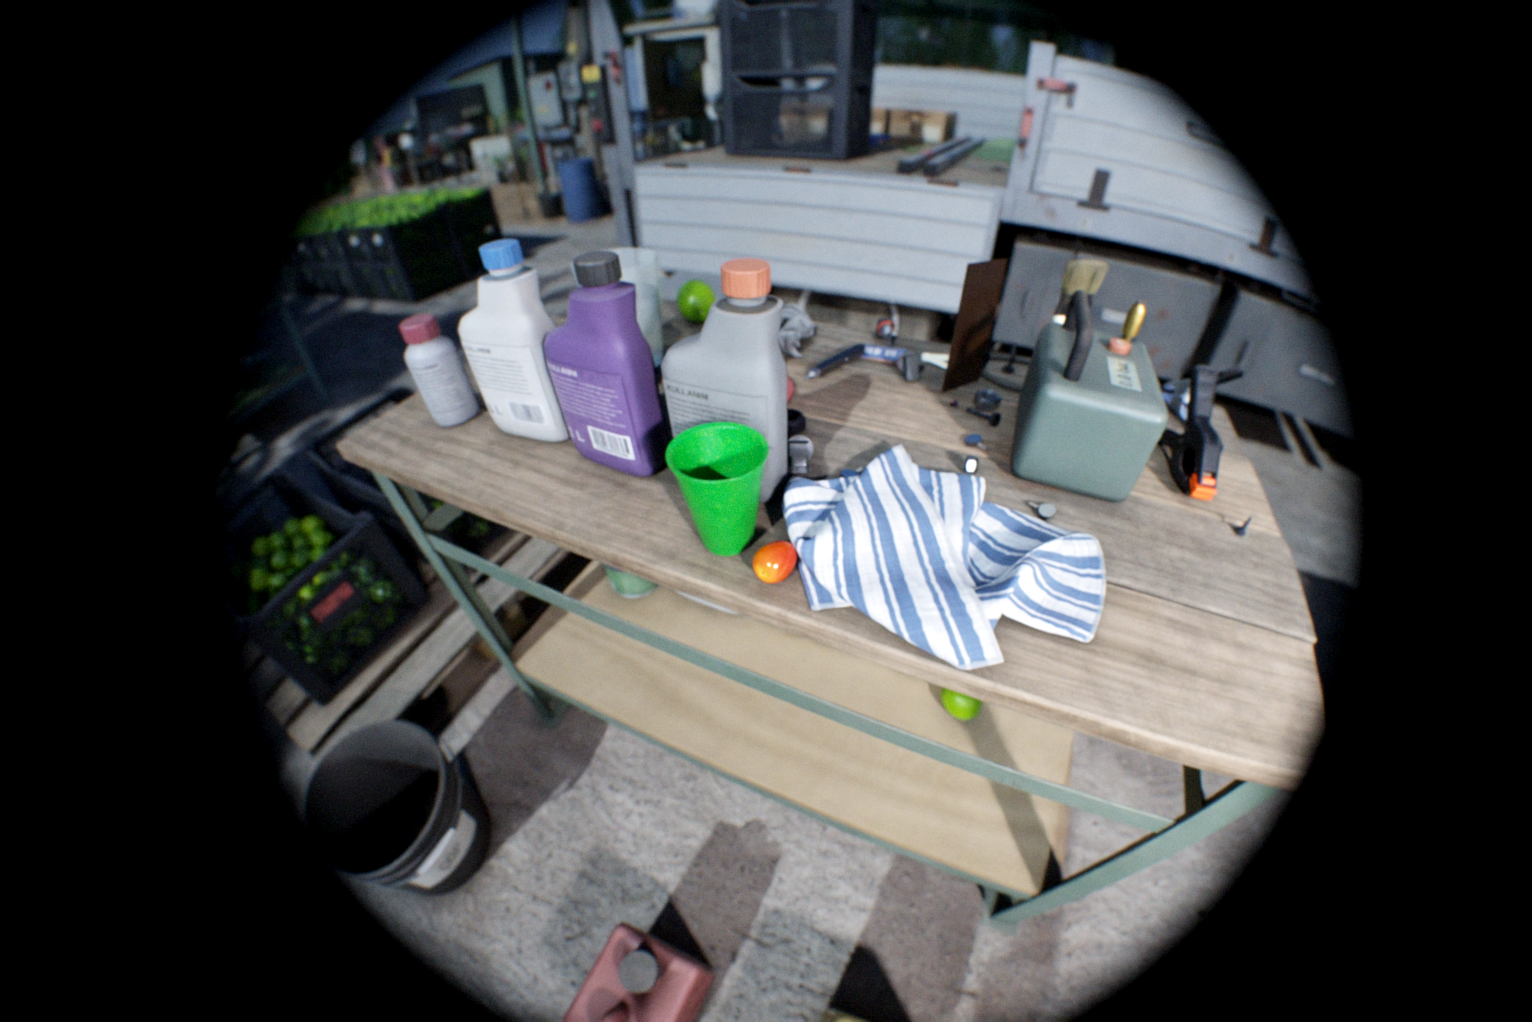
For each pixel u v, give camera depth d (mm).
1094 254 1591
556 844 954
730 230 1880
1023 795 804
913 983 784
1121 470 483
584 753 1099
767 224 1813
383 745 881
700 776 1067
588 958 806
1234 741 325
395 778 930
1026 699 364
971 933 841
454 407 616
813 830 987
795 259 1852
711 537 443
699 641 1033
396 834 933
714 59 7811
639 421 499
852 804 802
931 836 763
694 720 909
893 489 506
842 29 1535
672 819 1000
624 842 963
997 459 581
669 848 958
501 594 1251
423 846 726
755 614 439
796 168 1679
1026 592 423
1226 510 514
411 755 923
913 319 1907
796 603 426
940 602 399
